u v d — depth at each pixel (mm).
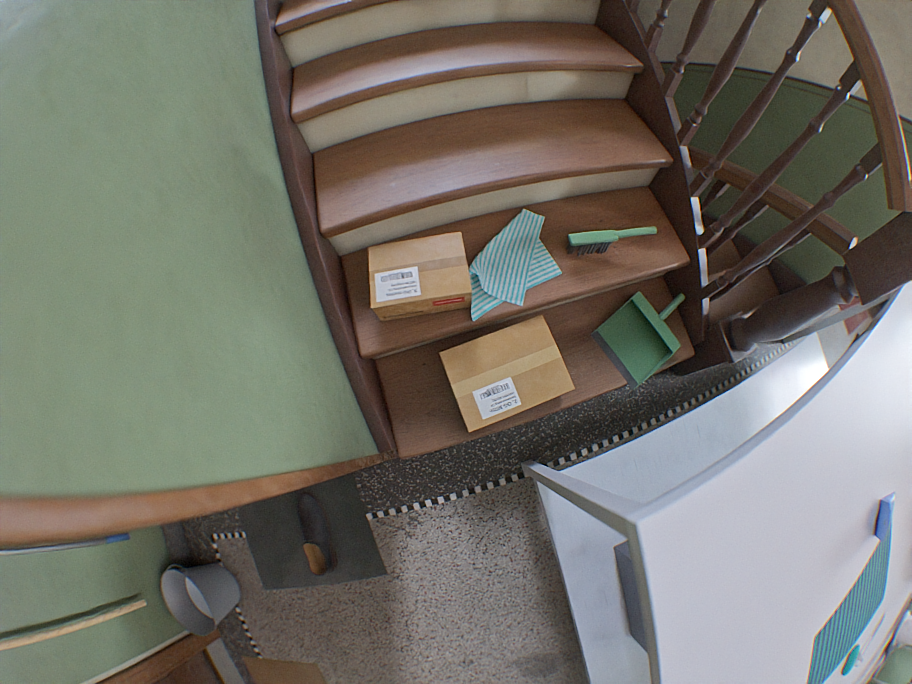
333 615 945
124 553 662
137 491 154
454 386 847
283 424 428
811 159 849
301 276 667
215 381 301
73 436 112
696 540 261
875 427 254
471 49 691
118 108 155
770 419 842
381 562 1003
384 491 1076
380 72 672
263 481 326
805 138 334
